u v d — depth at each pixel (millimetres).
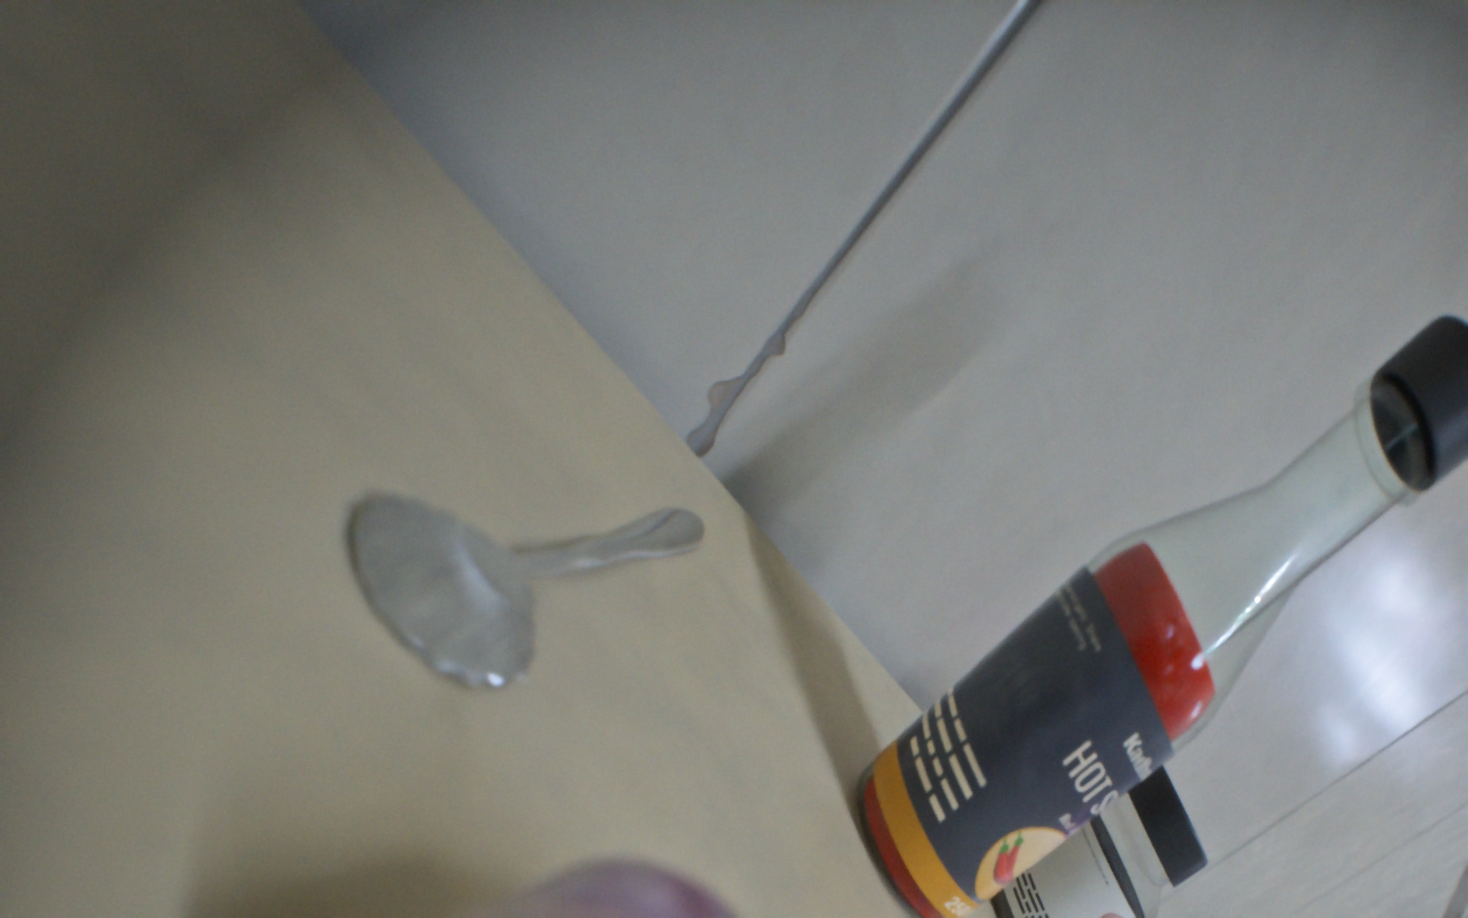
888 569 308
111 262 85
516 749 109
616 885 68
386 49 159
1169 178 236
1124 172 230
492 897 95
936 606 333
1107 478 315
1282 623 443
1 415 69
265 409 95
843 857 199
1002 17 192
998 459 289
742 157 194
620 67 174
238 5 124
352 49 157
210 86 111
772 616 228
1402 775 704
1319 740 581
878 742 271
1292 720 539
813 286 222
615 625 147
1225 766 555
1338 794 680
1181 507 343
